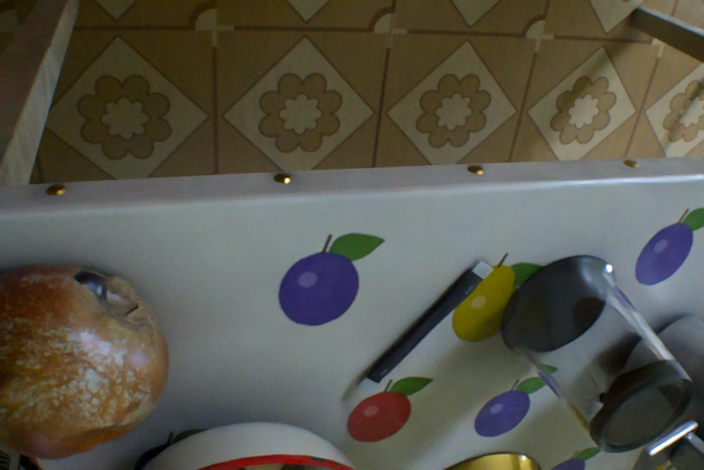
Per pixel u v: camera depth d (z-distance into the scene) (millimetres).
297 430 362
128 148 1052
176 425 373
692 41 1047
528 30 1138
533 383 451
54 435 265
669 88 1305
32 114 518
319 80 1081
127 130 1034
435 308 373
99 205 284
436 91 1156
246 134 1099
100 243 291
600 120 1301
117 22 935
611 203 371
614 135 1335
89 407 266
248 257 319
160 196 294
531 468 509
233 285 327
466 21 1095
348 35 1050
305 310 350
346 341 373
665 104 1327
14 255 282
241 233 310
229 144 1101
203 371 354
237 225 307
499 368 429
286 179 317
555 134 1289
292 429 360
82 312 270
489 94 1191
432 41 1098
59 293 268
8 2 874
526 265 380
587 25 1165
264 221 310
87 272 286
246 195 304
